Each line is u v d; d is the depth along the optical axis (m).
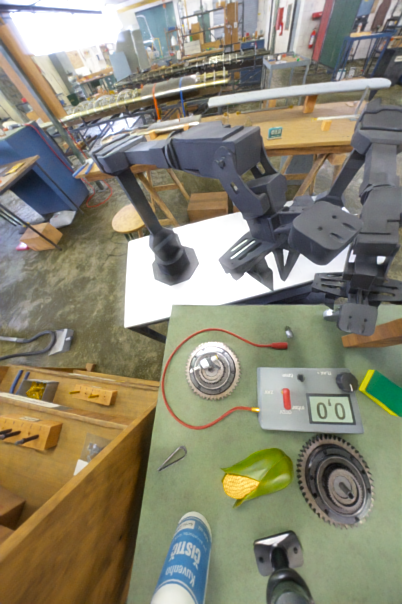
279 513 0.264
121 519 0.285
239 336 0.426
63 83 7.116
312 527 0.250
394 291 0.248
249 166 0.160
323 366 0.368
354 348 0.375
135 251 0.771
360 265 0.233
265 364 0.391
